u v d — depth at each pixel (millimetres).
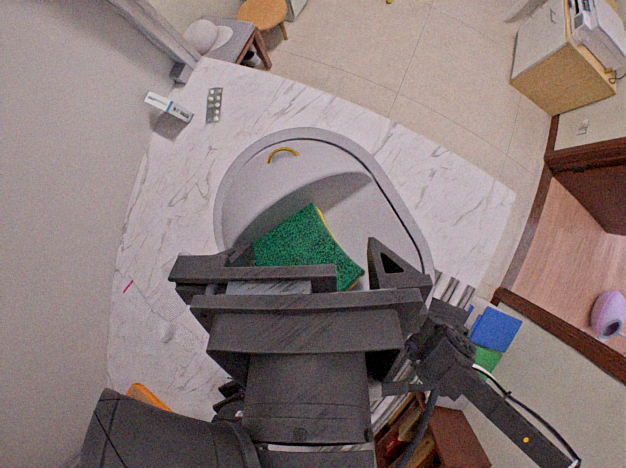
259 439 71
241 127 503
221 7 1059
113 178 459
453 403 1063
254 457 54
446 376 307
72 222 379
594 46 534
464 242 491
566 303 1325
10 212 223
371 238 169
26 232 267
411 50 1261
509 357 1010
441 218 490
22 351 270
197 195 526
